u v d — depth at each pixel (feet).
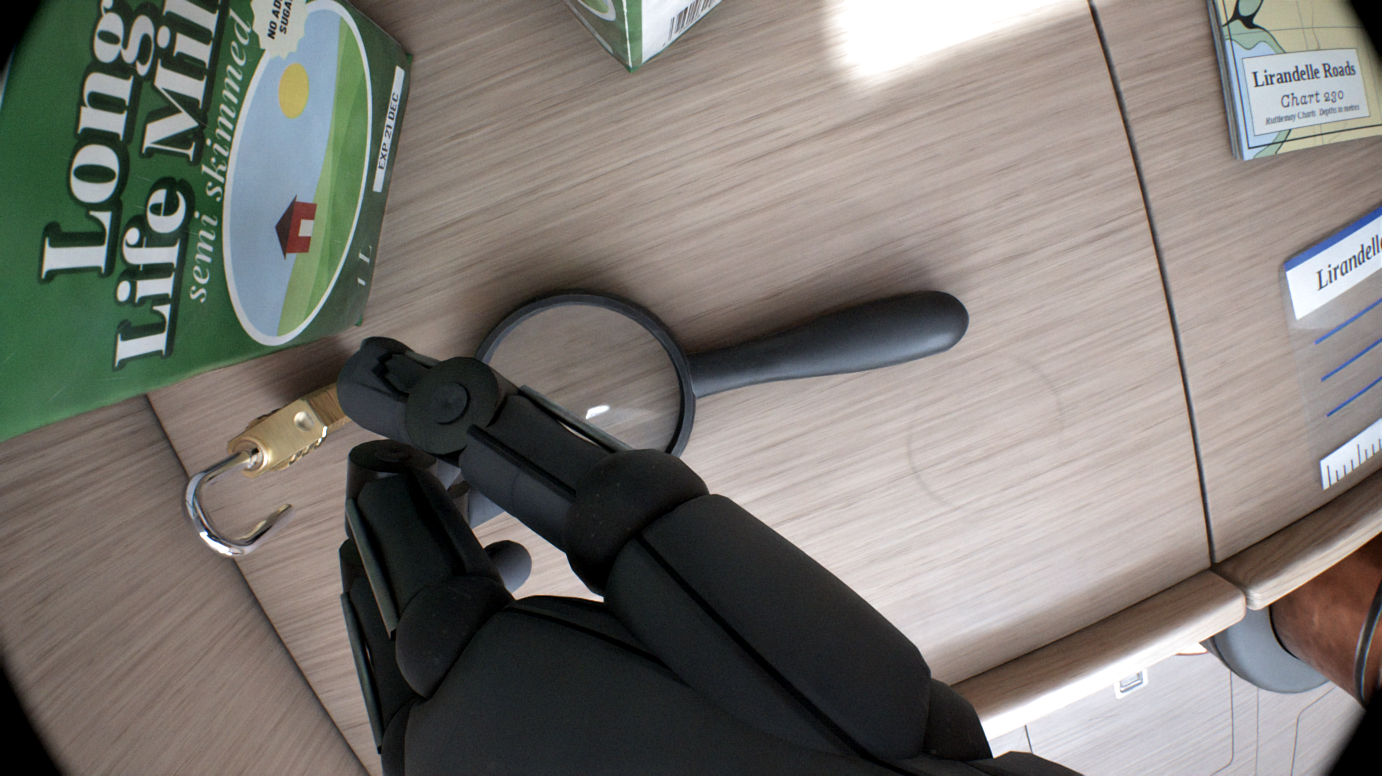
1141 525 0.784
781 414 0.723
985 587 0.783
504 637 0.208
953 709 0.195
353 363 0.304
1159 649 0.746
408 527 0.275
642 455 0.252
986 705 0.757
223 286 0.406
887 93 0.665
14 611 0.430
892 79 0.662
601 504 0.238
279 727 0.680
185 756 0.544
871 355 0.666
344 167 0.534
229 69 0.353
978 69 0.666
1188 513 0.786
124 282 0.313
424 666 0.213
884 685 0.186
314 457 0.696
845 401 0.725
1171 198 0.706
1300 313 0.736
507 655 0.202
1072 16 0.660
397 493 0.296
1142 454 0.764
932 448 0.743
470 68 0.633
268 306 0.471
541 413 0.283
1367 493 0.779
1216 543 0.799
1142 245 0.714
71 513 0.531
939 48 0.659
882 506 0.752
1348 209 0.725
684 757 0.173
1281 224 0.722
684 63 0.646
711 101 0.655
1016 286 0.713
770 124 0.663
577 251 0.674
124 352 0.326
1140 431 0.758
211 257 0.385
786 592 0.203
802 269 0.694
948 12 0.652
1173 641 0.746
